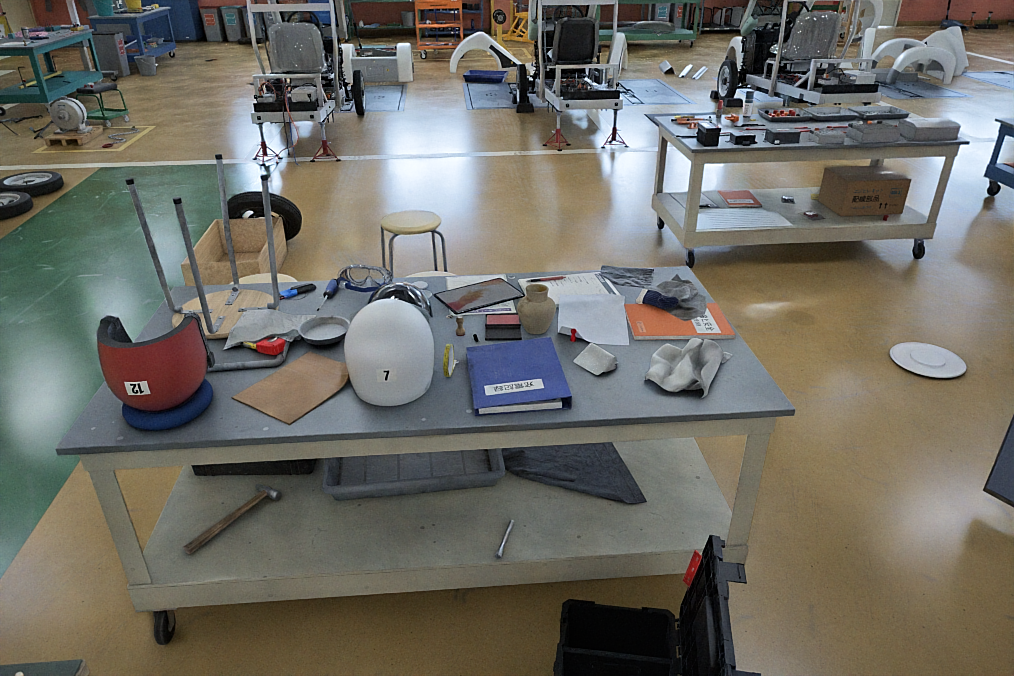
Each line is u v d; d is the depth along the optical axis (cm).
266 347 207.7
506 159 650.6
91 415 183.6
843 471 274.8
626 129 744.4
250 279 323.1
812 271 434.4
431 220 387.1
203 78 1021.5
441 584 208.0
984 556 237.3
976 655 205.1
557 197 557.5
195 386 178.1
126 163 647.7
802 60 742.6
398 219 388.7
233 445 175.5
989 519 252.0
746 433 190.1
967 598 222.5
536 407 183.6
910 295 405.2
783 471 275.0
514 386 188.2
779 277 427.3
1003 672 200.4
